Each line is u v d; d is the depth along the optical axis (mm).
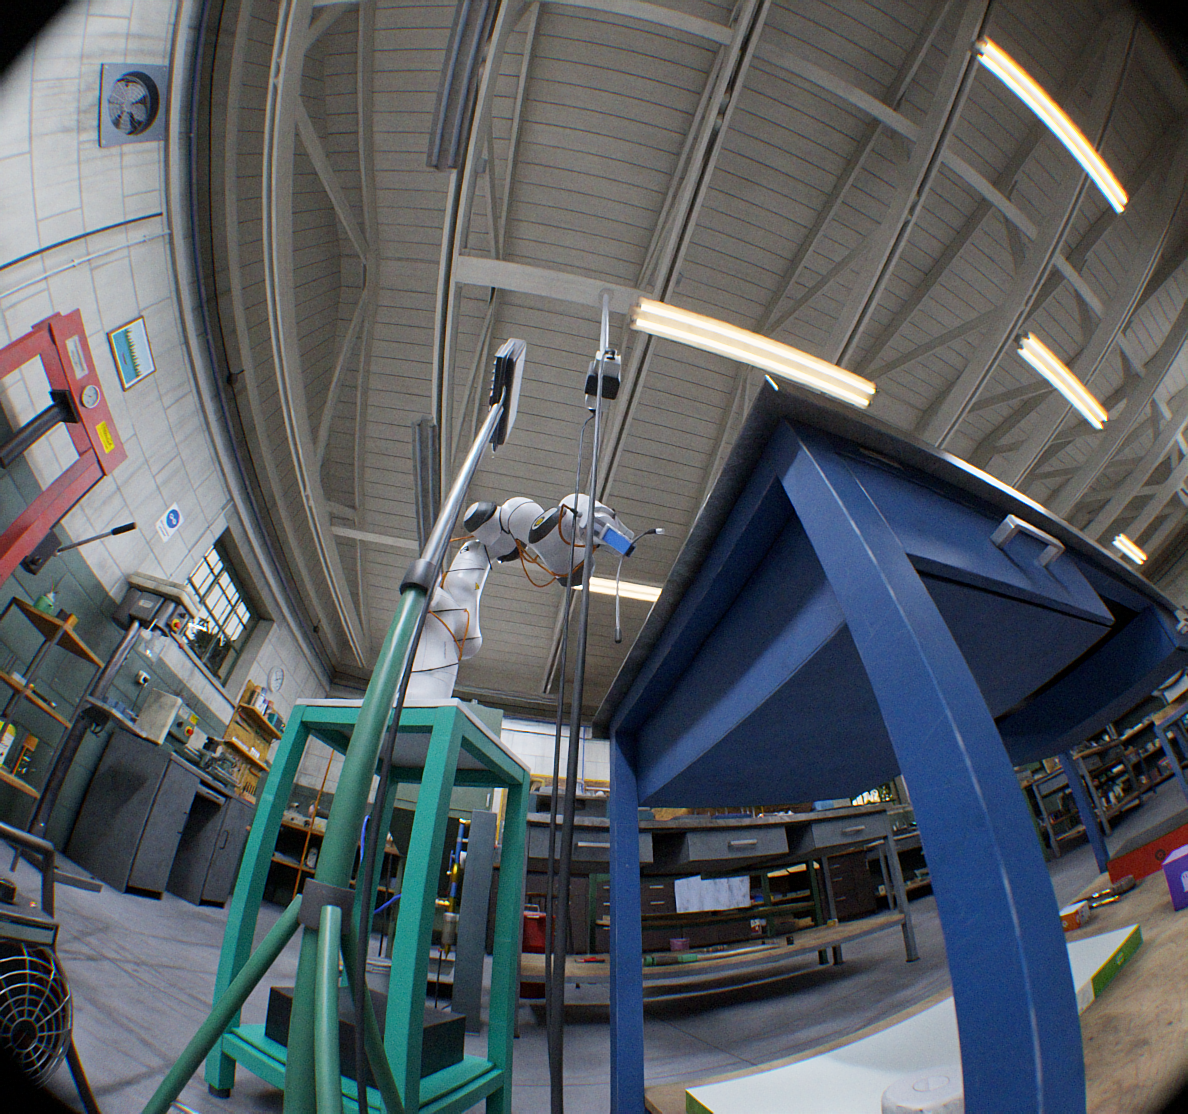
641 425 4063
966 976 91
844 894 3635
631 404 2573
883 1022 411
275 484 2953
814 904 1982
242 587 2857
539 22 1401
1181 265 1262
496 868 3302
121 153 607
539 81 1809
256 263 1942
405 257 3017
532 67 1714
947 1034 248
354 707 731
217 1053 235
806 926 3354
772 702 377
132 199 810
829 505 274
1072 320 2478
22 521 683
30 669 755
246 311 2043
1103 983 167
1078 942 293
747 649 427
